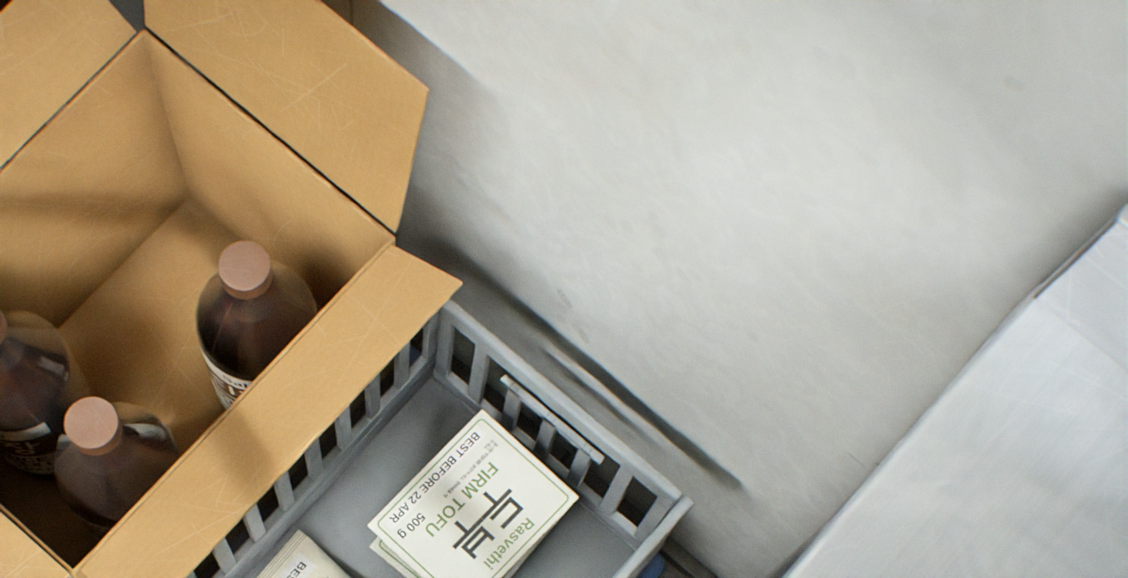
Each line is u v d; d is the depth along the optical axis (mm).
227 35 1182
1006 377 827
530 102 1122
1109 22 678
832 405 1157
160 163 1451
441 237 1462
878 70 815
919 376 1033
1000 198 826
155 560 1152
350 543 1477
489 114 1185
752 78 902
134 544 1168
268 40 1147
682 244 1126
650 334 1293
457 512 1370
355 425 1439
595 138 1094
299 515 1472
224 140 1333
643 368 1362
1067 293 811
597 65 1014
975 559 808
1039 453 819
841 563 807
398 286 1200
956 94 786
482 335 1308
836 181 923
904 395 1068
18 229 1325
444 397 1506
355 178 1204
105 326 1526
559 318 1410
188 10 1195
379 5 1172
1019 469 817
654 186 1088
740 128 952
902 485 816
